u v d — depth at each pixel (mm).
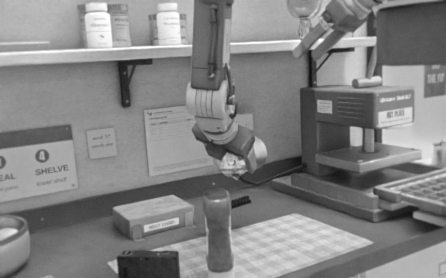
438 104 1979
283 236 1099
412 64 634
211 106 791
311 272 915
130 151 1343
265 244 1059
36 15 1178
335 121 1370
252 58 1512
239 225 1188
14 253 957
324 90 1394
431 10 605
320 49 1162
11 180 1189
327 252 999
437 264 1129
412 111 1319
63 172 1251
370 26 1723
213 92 785
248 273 924
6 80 1161
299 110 1633
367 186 1353
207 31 764
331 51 1528
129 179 1352
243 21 1479
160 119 1372
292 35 1580
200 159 1455
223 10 754
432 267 1120
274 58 1555
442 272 1140
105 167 1312
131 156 1347
